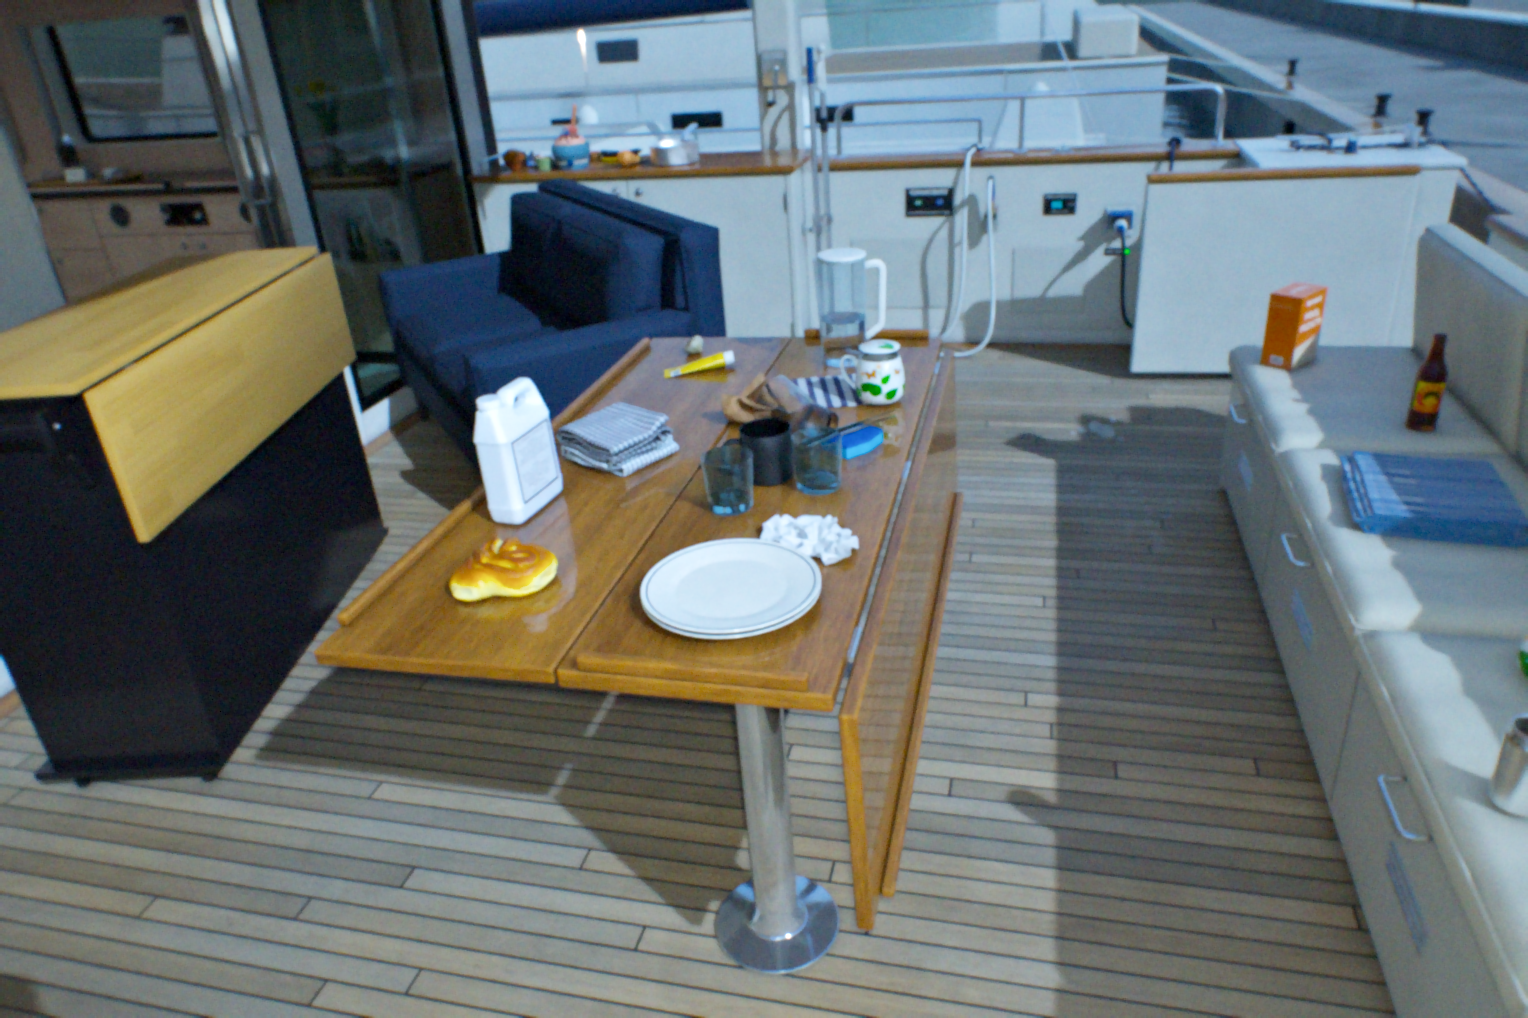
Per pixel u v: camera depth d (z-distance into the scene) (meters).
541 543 1.656
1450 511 1.960
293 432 2.644
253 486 2.437
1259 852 1.914
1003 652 2.533
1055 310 4.530
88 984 1.827
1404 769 1.513
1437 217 3.675
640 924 1.864
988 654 2.530
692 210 4.275
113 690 2.170
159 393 2.043
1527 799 1.308
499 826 2.113
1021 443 3.646
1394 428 2.420
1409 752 1.488
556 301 3.729
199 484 2.161
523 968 1.796
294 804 2.214
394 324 4.036
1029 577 2.838
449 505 3.510
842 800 2.112
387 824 2.140
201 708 2.188
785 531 1.615
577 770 2.251
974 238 4.483
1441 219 3.675
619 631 1.403
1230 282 3.868
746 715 1.605
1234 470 2.989
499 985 1.767
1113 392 4.020
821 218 4.520
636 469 1.874
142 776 2.333
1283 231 3.753
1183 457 3.453
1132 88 4.164
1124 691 2.365
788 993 1.715
